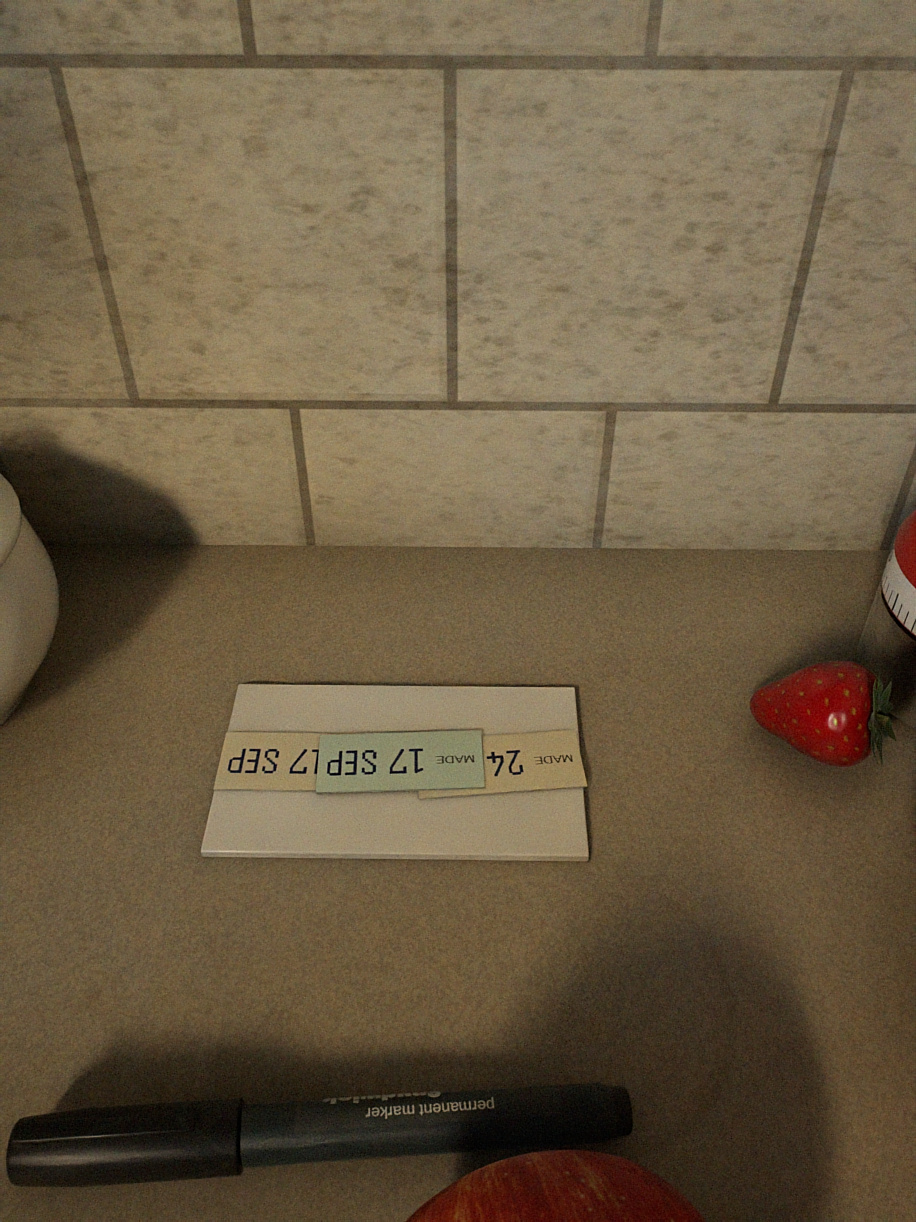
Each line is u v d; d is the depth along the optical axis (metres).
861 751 0.314
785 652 0.368
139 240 0.328
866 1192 0.243
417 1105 0.244
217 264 0.333
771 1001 0.276
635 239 0.326
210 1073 0.263
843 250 0.327
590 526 0.401
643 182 0.314
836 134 0.304
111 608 0.384
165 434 0.376
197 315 0.345
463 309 0.342
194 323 0.347
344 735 0.335
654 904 0.297
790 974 0.281
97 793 0.324
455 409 0.368
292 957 0.285
